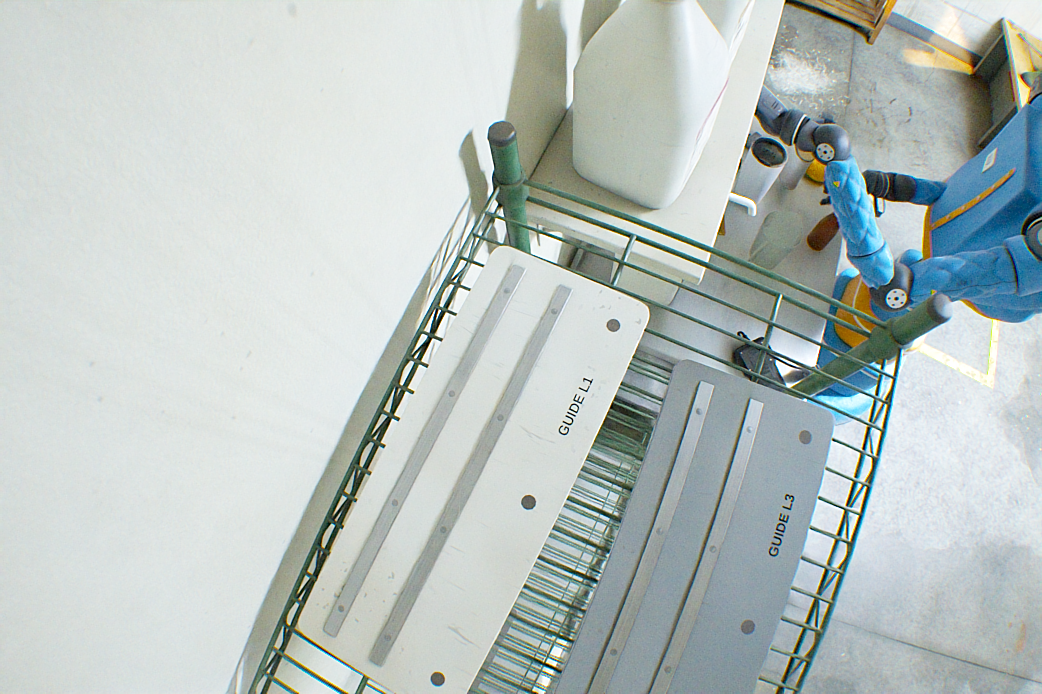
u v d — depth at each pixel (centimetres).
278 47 21.3
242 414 30.2
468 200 51.3
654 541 38.2
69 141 13.8
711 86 47.1
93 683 21.7
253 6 18.8
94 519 20.4
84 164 14.8
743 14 56.8
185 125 18.6
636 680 35.2
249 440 31.8
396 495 40.6
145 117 16.5
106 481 20.7
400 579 38.7
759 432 40.2
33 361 15.3
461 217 51.4
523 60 48.9
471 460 41.1
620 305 44.3
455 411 42.5
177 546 27.4
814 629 35.9
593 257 119.5
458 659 36.5
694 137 50.8
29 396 15.5
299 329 33.0
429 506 40.3
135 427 21.8
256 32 19.7
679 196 64.1
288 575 43.5
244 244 25.2
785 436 39.9
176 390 24.0
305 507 42.6
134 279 19.2
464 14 35.2
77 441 18.5
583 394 42.2
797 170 111.2
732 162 65.3
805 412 40.3
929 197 104.9
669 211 63.6
